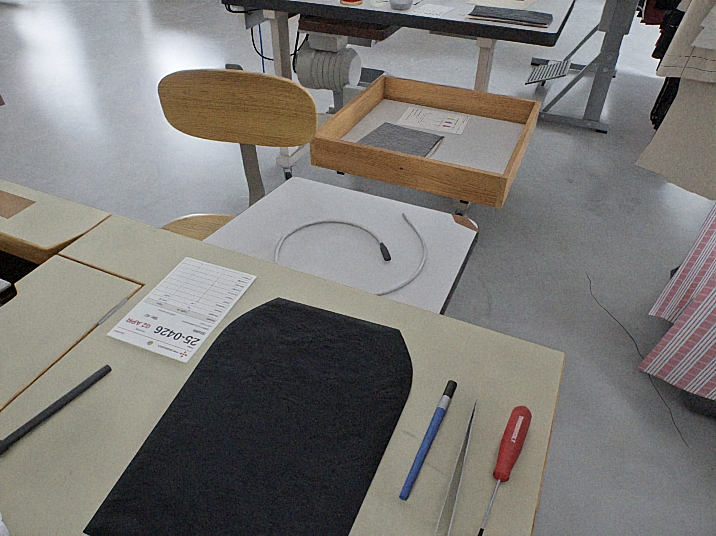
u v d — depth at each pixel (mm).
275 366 534
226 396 505
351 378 524
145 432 475
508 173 1259
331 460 454
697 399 1361
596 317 1697
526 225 2101
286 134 1131
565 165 2498
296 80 3342
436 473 448
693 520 1181
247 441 467
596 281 1837
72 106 3002
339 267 780
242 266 662
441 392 514
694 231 2083
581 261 1924
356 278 761
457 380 526
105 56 3708
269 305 604
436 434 477
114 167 2441
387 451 464
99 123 2821
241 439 469
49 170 2416
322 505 423
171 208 2172
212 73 1068
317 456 457
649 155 2046
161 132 2736
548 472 1275
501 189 1265
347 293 625
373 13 1685
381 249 802
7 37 4091
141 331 571
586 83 3371
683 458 1304
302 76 2039
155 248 690
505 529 411
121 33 4159
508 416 493
